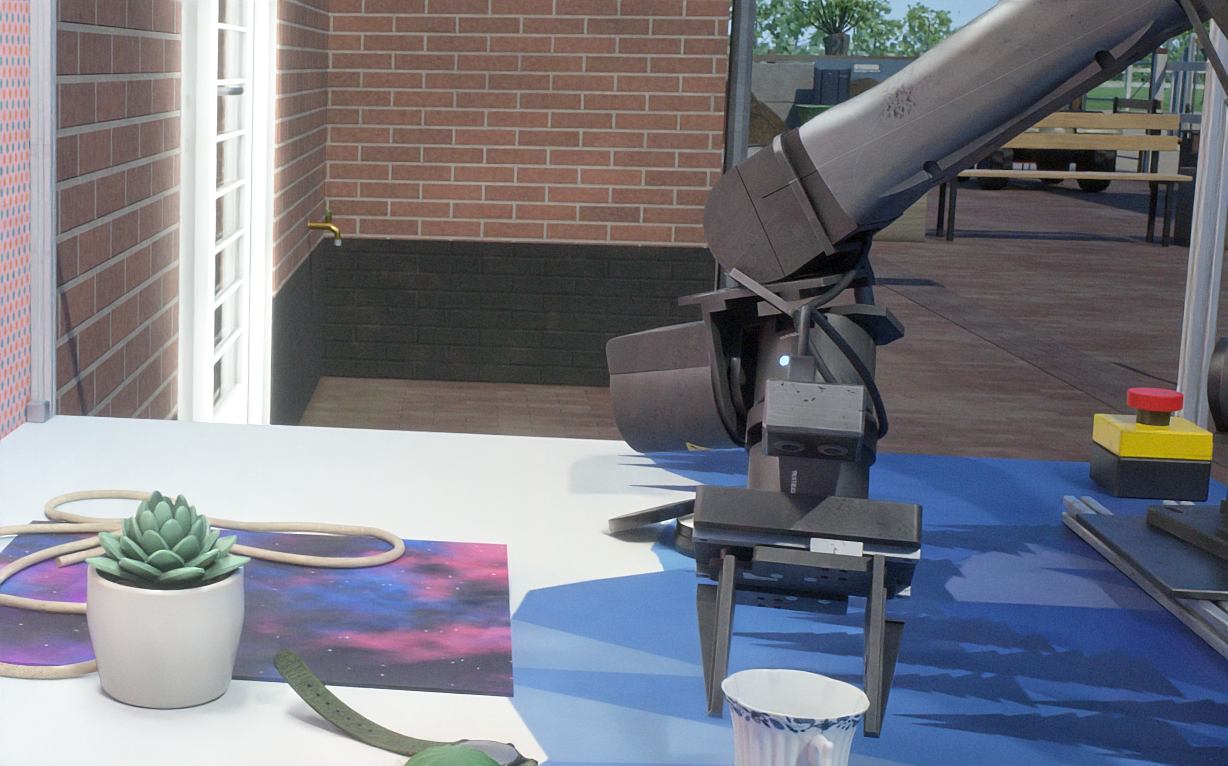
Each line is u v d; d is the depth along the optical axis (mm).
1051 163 18328
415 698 949
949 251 11425
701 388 905
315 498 1382
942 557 1239
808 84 28361
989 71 805
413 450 1558
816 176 866
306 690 912
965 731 913
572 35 6266
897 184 839
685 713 933
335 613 1085
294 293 5402
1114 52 777
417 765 482
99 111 2451
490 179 6375
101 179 2479
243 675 974
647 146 6285
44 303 1657
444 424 5716
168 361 3102
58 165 2215
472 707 937
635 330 6381
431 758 481
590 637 1055
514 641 1046
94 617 930
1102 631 1080
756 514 838
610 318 6387
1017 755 882
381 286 6483
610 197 6327
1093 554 1252
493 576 1168
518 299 6422
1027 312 8575
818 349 875
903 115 832
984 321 8234
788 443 800
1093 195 16847
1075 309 8708
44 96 1629
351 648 1021
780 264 882
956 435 5656
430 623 1068
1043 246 11839
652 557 1229
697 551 884
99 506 1348
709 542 853
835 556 824
